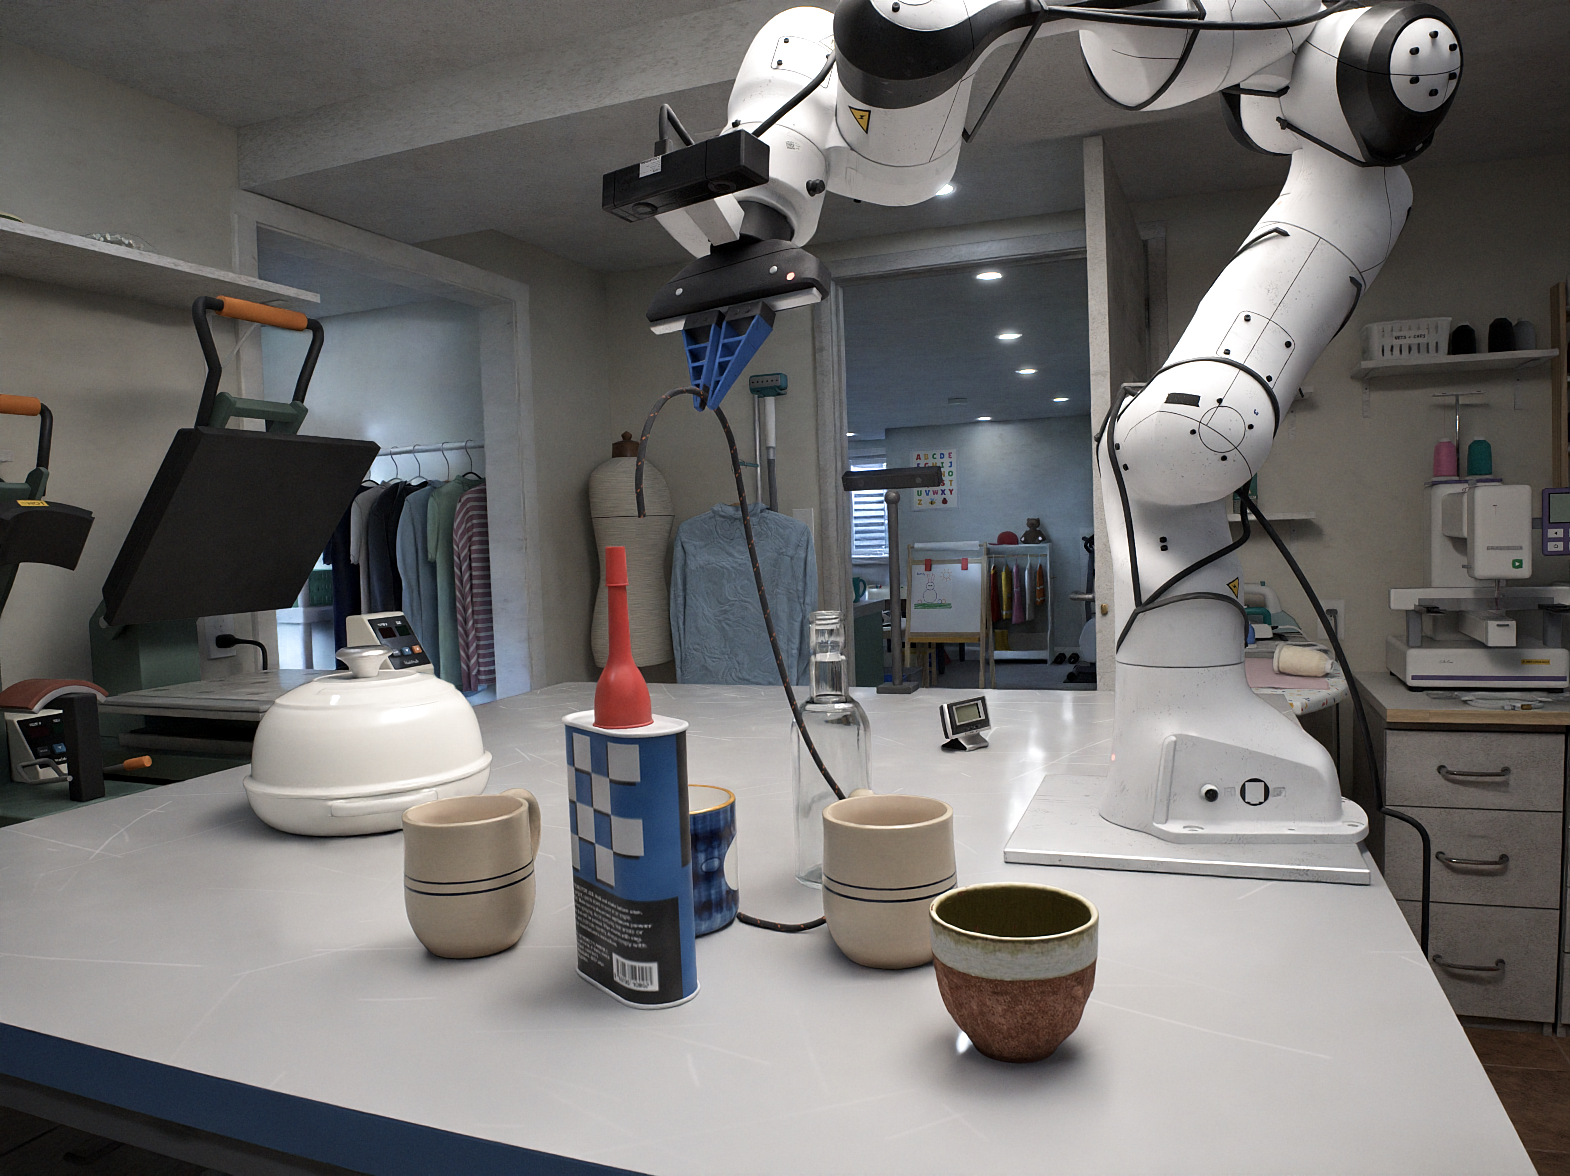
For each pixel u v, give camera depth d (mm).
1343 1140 456
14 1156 1155
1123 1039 562
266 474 1728
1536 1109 1995
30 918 798
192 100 2076
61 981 676
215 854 967
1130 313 2625
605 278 3666
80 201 1904
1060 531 9159
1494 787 2273
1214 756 879
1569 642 2705
